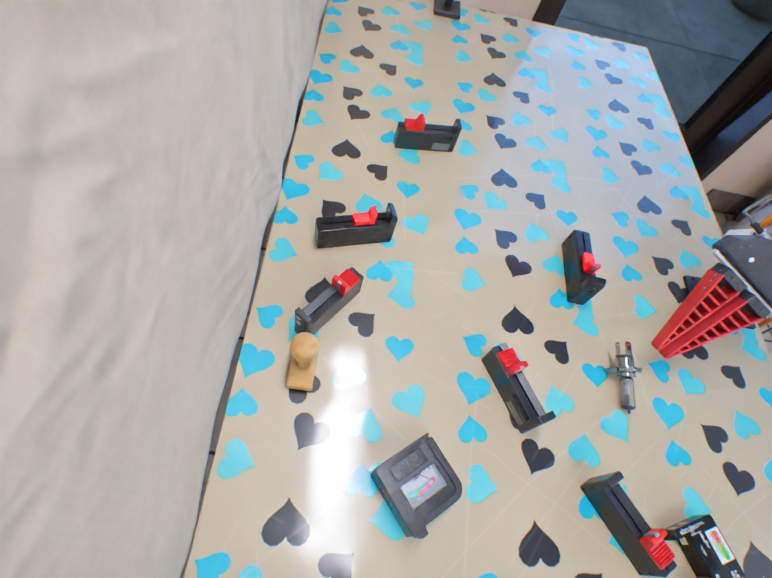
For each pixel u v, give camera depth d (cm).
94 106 17.5
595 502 51.1
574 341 62.8
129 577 28.7
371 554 45.6
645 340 65.1
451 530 48.0
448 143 75.9
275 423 50.3
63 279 16.7
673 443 57.7
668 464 56.2
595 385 59.9
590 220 75.5
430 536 47.4
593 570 48.5
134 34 20.0
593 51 103.6
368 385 54.4
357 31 90.9
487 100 87.1
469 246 68.1
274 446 49.1
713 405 61.7
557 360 60.8
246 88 39.8
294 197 66.8
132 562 28.6
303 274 60.5
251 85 42.4
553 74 95.8
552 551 48.8
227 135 35.9
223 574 42.6
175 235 28.7
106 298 20.4
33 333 15.4
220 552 43.4
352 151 73.7
